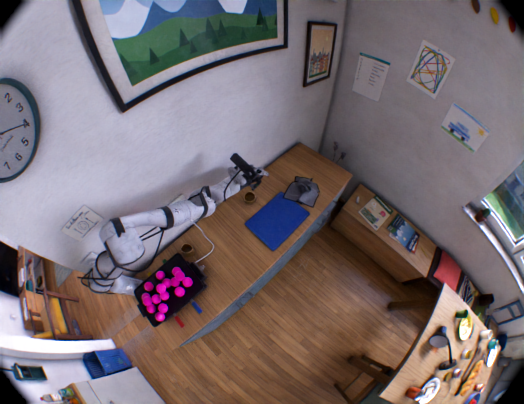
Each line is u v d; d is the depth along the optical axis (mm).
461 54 309
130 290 617
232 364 1116
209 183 852
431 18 298
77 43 152
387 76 766
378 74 801
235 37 435
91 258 510
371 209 1360
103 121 338
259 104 748
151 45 295
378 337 1123
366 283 1431
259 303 1425
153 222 423
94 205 444
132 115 397
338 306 1351
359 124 1175
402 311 1211
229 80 558
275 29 496
